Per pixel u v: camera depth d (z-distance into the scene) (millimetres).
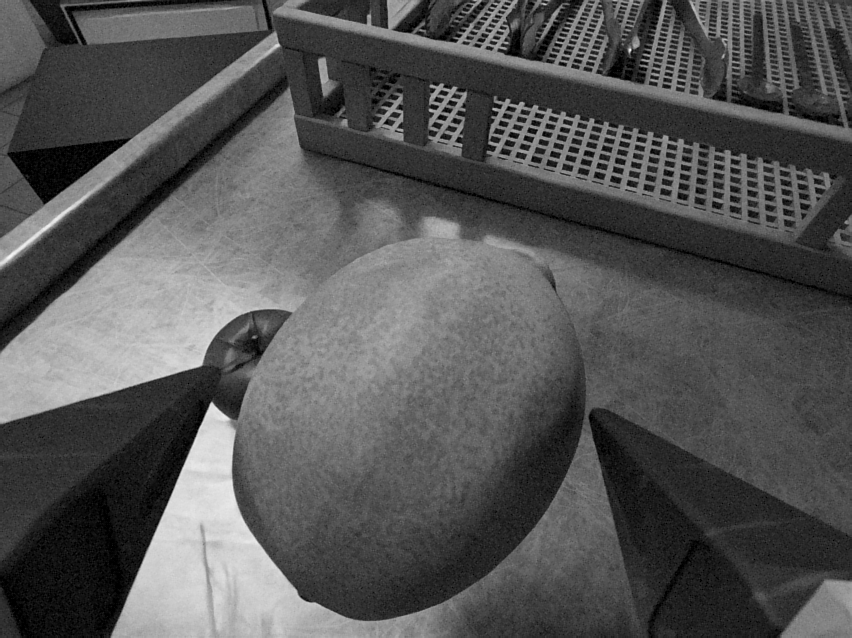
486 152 350
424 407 90
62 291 301
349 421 89
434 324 94
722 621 67
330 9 360
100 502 67
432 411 90
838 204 285
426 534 90
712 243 331
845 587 53
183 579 211
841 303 323
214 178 370
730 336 303
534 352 99
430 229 348
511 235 348
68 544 60
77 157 1099
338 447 89
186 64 1300
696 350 295
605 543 228
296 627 203
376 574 92
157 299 300
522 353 98
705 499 81
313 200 360
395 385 90
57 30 2195
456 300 98
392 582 93
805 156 272
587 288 321
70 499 60
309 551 93
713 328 306
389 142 361
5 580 50
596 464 250
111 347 278
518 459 94
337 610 102
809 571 65
